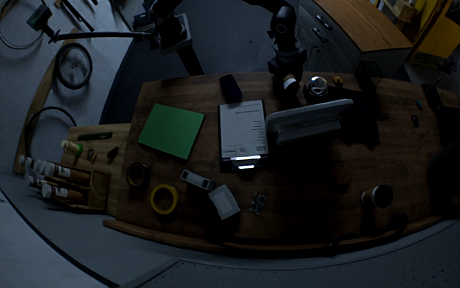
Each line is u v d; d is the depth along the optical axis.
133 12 2.125
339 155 0.507
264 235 0.468
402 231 0.321
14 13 0.472
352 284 0.162
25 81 0.815
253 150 0.557
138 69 2.092
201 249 0.419
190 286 0.198
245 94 0.636
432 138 0.435
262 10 2.127
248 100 0.625
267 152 0.548
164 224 0.523
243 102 0.621
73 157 0.840
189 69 1.043
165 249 0.396
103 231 0.420
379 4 1.636
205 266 0.285
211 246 0.418
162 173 0.585
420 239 0.210
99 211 0.698
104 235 0.386
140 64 2.121
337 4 0.927
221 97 0.648
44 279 0.096
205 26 2.165
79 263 0.187
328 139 0.531
